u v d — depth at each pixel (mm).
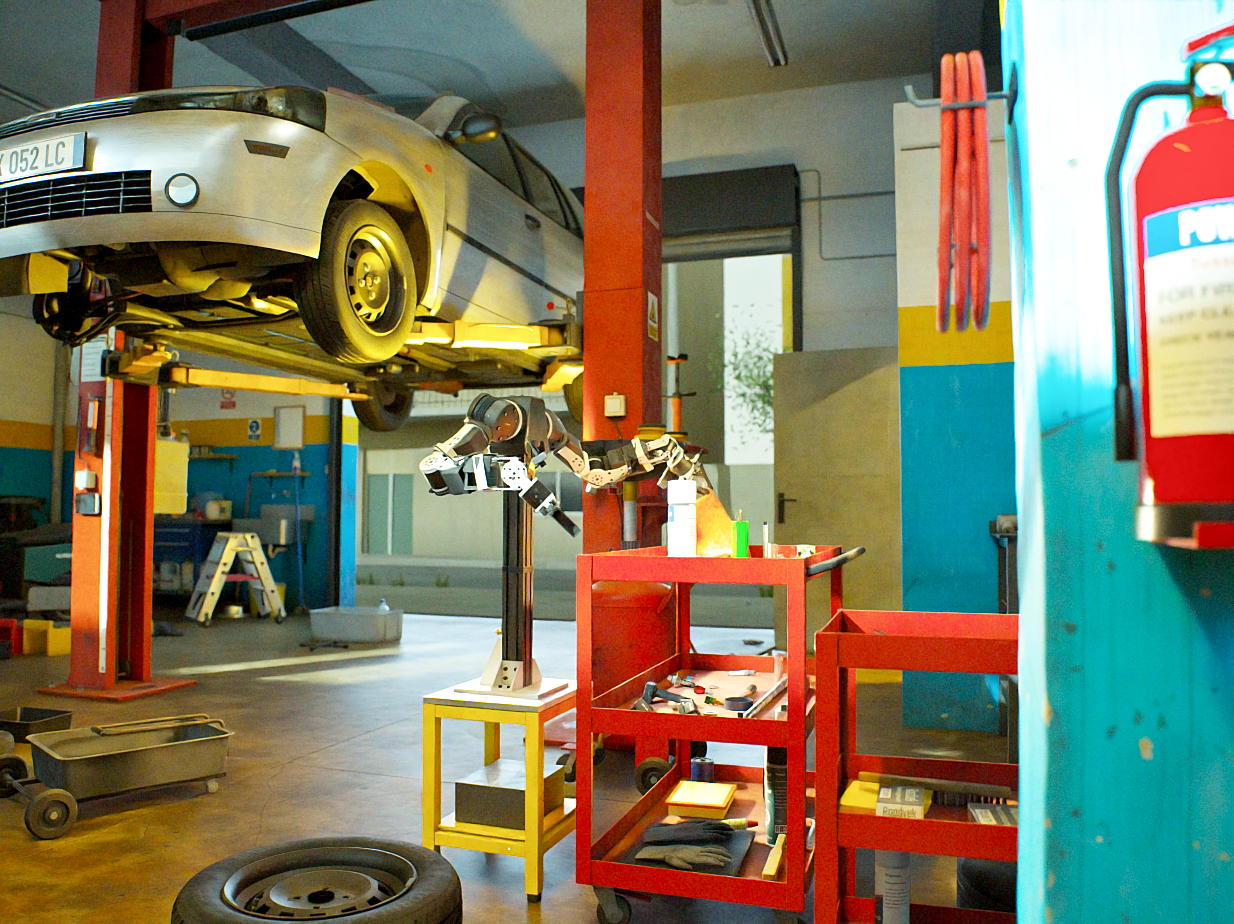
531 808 2223
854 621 1862
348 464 8830
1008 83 1143
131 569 5015
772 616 8732
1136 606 937
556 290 4889
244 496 9068
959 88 1054
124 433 5100
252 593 8516
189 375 5014
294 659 5948
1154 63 955
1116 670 940
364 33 6656
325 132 3050
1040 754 990
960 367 4098
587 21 4024
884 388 6172
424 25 6555
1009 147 1226
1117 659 940
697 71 7259
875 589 6130
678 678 2582
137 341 4845
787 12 6367
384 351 3381
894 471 6123
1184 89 852
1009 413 4023
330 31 6619
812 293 7429
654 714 2014
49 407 9782
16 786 2808
